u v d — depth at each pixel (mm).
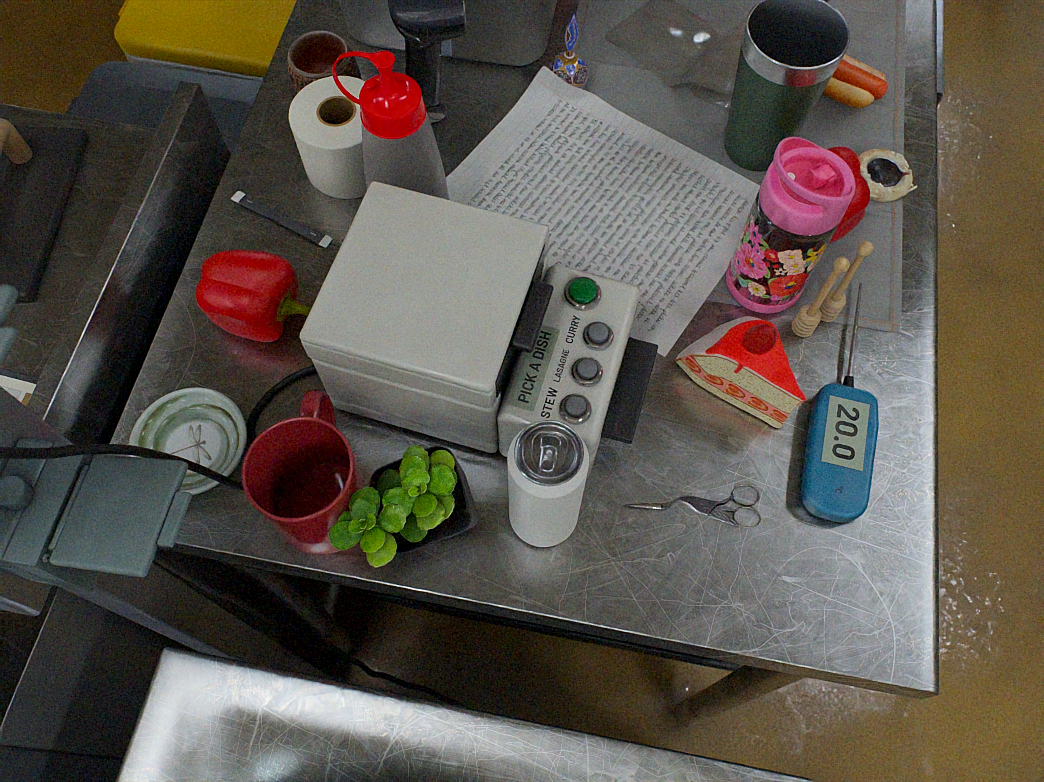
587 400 671
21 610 572
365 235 680
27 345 812
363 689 689
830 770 1479
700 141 894
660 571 710
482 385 628
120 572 480
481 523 725
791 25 798
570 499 613
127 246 770
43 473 522
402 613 1581
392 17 767
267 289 742
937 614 700
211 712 681
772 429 763
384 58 658
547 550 716
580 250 837
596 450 715
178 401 750
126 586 719
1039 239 1934
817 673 691
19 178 875
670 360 790
